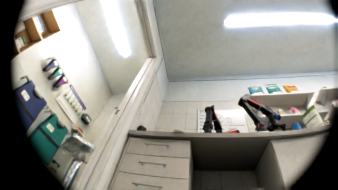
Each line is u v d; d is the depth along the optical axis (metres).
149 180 0.885
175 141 1.115
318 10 1.875
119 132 1.080
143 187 0.849
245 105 1.294
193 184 1.274
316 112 1.089
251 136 1.018
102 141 1.004
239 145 1.088
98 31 2.527
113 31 2.495
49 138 1.615
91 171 0.805
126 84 3.125
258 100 1.907
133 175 0.920
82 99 2.413
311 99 1.921
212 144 1.115
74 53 2.290
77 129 2.098
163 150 1.062
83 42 2.497
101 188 0.779
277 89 2.001
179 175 0.895
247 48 2.370
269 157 0.999
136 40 2.537
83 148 1.624
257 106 1.324
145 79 1.656
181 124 1.926
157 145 1.103
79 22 2.402
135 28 2.420
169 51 2.574
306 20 1.991
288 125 1.605
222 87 2.454
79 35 2.404
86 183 0.741
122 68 2.905
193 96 2.357
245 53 2.421
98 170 0.819
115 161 0.988
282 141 0.973
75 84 2.283
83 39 2.498
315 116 1.071
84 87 2.480
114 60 2.824
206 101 2.226
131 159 1.022
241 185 1.217
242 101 1.322
